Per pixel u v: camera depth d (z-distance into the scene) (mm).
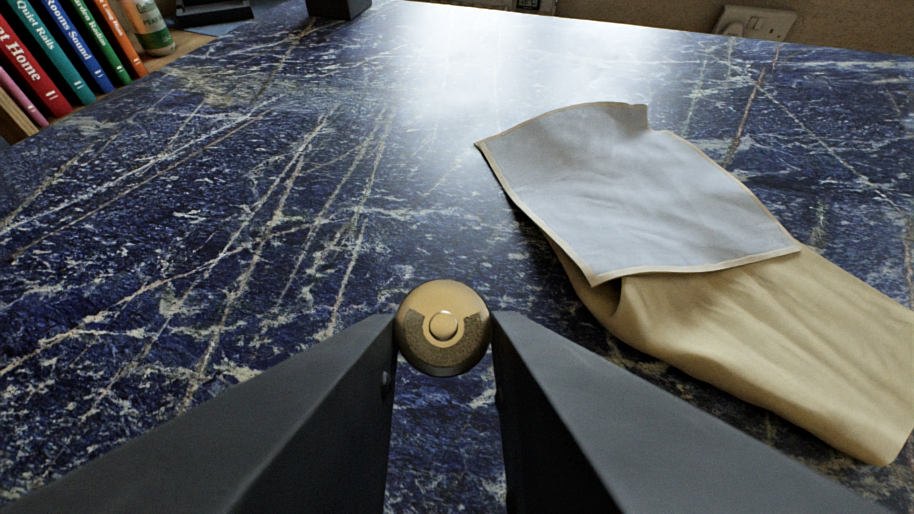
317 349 72
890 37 881
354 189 297
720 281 234
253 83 413
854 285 233
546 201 274
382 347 88
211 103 385
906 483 166
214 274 243
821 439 174
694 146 311
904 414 183
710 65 438
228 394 50
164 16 1051
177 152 330
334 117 367
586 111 328
